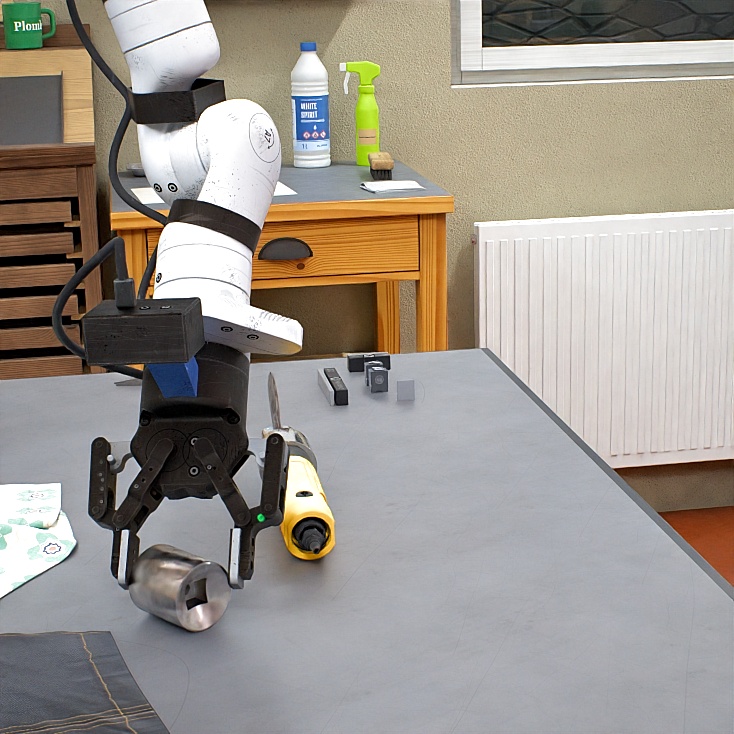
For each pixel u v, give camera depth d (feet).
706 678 3.096
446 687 3.089
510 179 11.589
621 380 11.852
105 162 11.057
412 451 4.580
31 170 9.090
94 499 3.484
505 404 5.038
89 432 4.847
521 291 11.526
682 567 3.662
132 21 3.662
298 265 9.562
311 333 11.626
